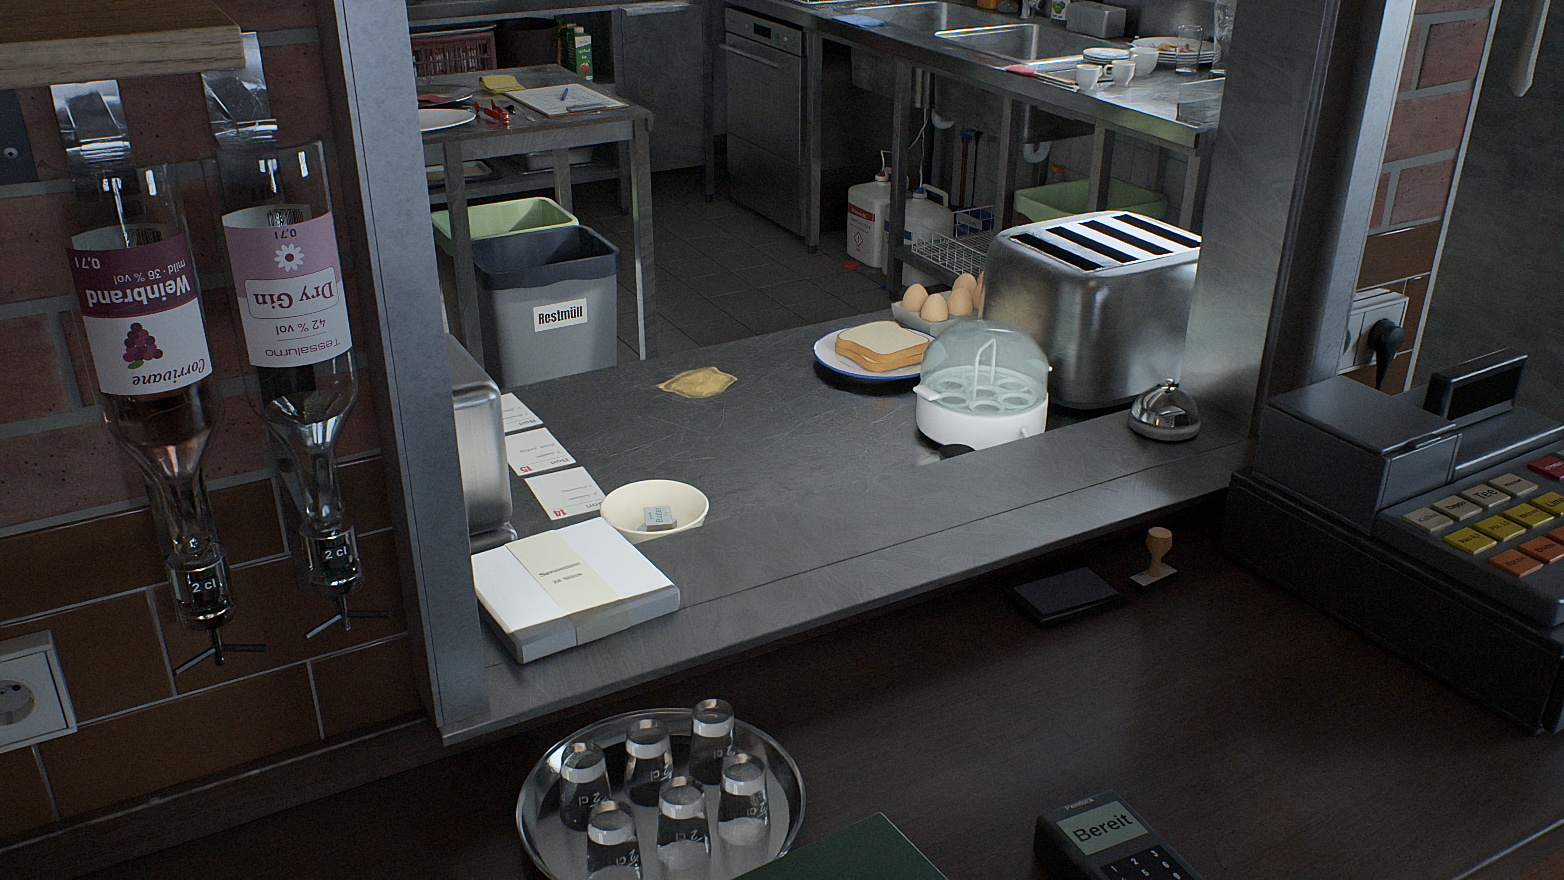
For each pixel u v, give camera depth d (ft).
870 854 3.191
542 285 11.633
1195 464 5.081
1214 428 5.355
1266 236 4.974
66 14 2.349
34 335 2.974
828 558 4.470
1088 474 5.005
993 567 4.475
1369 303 5.242
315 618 3.590
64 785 3.430
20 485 3.092
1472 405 4.743
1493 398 4.801
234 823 3.659
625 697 4.166
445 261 12.730
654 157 18.158
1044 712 4.128
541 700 3.789
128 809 3.493
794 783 3.750
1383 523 4.343
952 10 16.090
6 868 3.386
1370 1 4.574
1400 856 3.593
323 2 2.895
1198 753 3.961
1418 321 5.528
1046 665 4.342
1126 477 4.986
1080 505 4.796
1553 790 3.827
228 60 2.281
